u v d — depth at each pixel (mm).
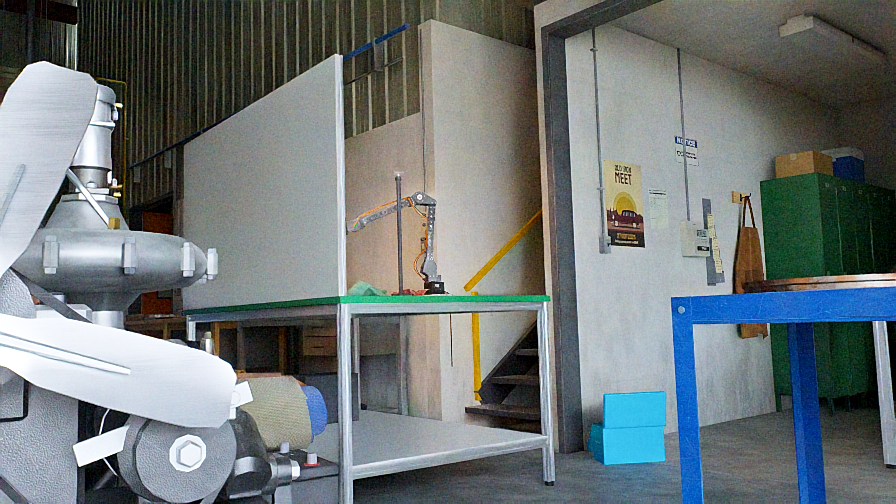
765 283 1174
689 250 5286
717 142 5802
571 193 4616
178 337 8864
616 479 3647
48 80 660
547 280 4541
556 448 4433
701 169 5618
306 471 1444
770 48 5597
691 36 5310
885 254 6529
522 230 5838
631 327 4892
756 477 3601
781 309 1111
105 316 1069
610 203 4867
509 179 5876
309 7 6888
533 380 5160
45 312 755
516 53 6064
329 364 6346
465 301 3329
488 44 5867
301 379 4181
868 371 6075
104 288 1017
